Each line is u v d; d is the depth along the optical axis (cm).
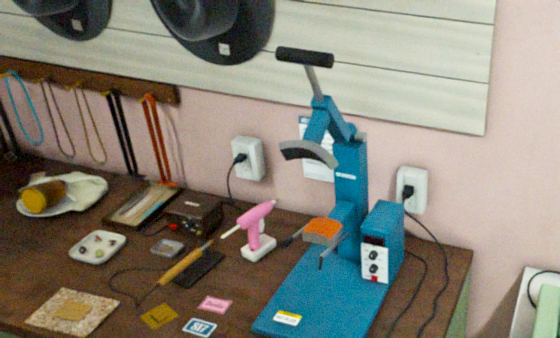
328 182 169.7
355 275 151.7
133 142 184.9
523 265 164.1
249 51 151.8
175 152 181.7
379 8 135.8
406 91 144.7
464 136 148.8
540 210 153.3
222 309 144.0
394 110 148.5
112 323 139.3
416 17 134.3
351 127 135.3
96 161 186.4
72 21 164.1
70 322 138.4
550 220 154.0
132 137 183.9
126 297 146.6
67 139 193.3
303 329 135.9
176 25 140.8
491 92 140.5
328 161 117.2
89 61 170.3
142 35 159.9
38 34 170.8
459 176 155.4
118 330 137.6
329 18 140.9
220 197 184.0
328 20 141.2
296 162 169.4
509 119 142.7
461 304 162.2
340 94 150.8
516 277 167.0
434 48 136.8
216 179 182.4
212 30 142.6
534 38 130.9
